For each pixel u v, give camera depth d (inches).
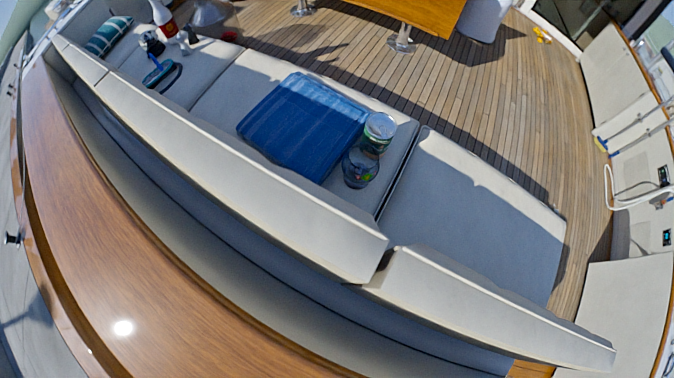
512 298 9.86
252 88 28.81
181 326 8.71
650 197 23.62
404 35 52.04
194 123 12.58
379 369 12.28
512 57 58.86
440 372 15.74
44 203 10.06
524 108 51.84
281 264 24.66
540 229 23.43
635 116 30.99
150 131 11.94
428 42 57.40
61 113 13.02
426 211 23.95
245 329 8.95
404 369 13.88
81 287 8.57
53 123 12.64
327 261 10.20
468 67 55.08
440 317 9.15
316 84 27.17
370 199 24.27
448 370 17.09
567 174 45.97
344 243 10.36
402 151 26.72
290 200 10.98
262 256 24.86
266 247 25.18
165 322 8.68
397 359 15.84
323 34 56.89
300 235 10.34
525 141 48.37
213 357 8.34
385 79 52.02
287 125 24.82
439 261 10.53
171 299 9.10
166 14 26.29
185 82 29.16
